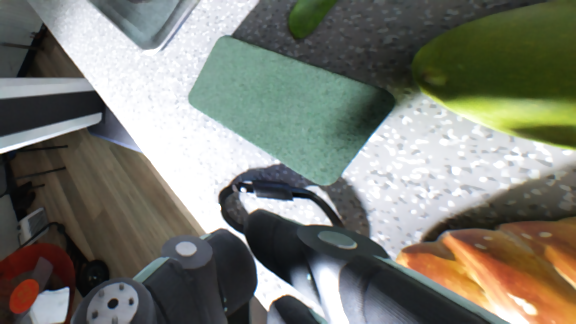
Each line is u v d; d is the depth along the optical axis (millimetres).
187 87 179
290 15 135
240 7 158
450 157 97
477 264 78
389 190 107
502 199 88
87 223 1461
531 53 60
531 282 68
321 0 126
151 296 61
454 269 81
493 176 90
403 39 108
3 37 1746
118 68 230
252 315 649
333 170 99
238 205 149
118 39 233
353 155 95
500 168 89
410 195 103
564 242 69
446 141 98
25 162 2066
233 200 151
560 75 57
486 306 74
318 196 119
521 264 71
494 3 93
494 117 69
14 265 1385
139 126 207
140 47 210
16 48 1905
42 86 765
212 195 160
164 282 65
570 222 74
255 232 75
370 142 112
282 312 68
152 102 200
